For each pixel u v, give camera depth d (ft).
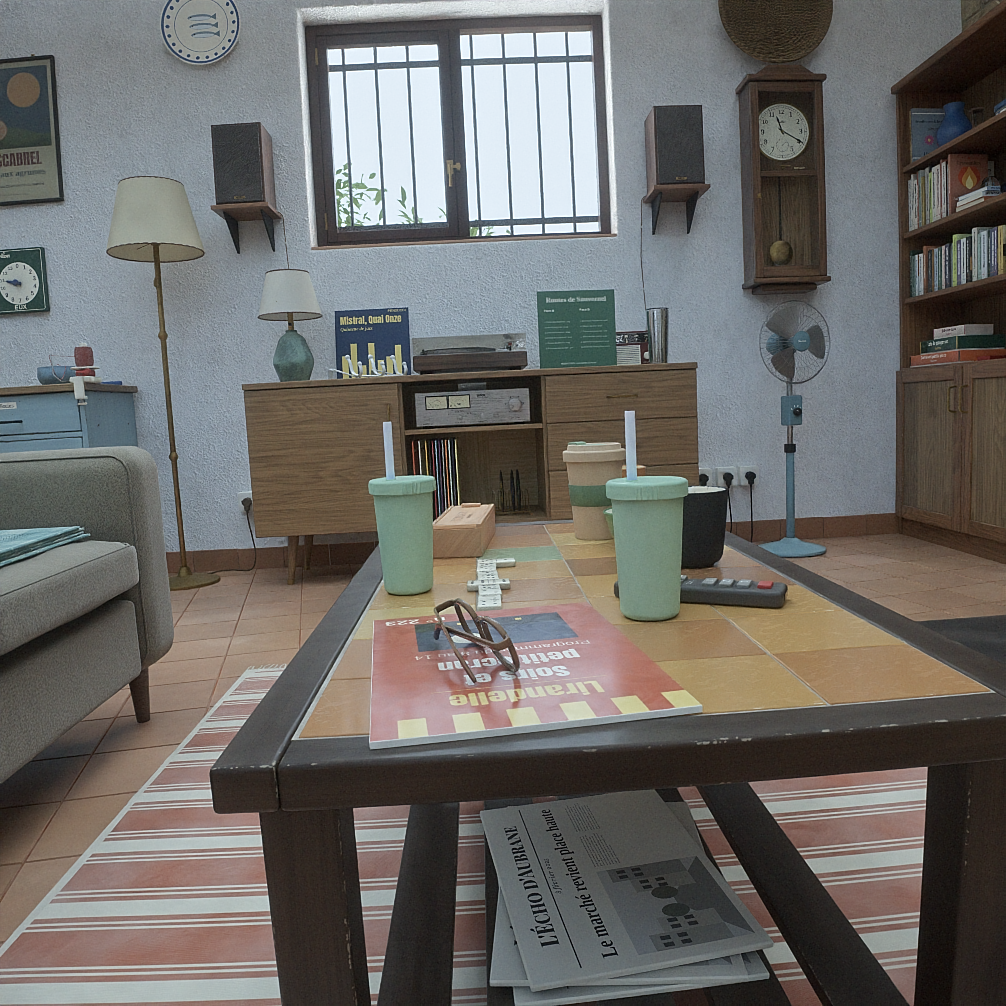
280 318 10.444
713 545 2.999
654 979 2.004
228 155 9.853
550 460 9.604
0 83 10.218
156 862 3.630
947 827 1.665
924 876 1.763
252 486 9.514
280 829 1.543
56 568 4.064
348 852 1.618
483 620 1.919
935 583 8.289
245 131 9.826
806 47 10.437
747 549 3.362
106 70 10.286
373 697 1.757
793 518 10.380
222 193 9.906
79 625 4.397
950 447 9.868
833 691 1.690
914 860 3.339
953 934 1.645
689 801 3.997
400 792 1.473
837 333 11.048
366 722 1.657
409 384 10.265
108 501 4.993
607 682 1.781
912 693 1.649
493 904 2.423
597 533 3.783
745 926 2.160
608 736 1.525
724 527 3.034
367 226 11.455
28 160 10.354
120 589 4.649
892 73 10.648
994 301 10.246
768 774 1.495
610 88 10.610
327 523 9.599
